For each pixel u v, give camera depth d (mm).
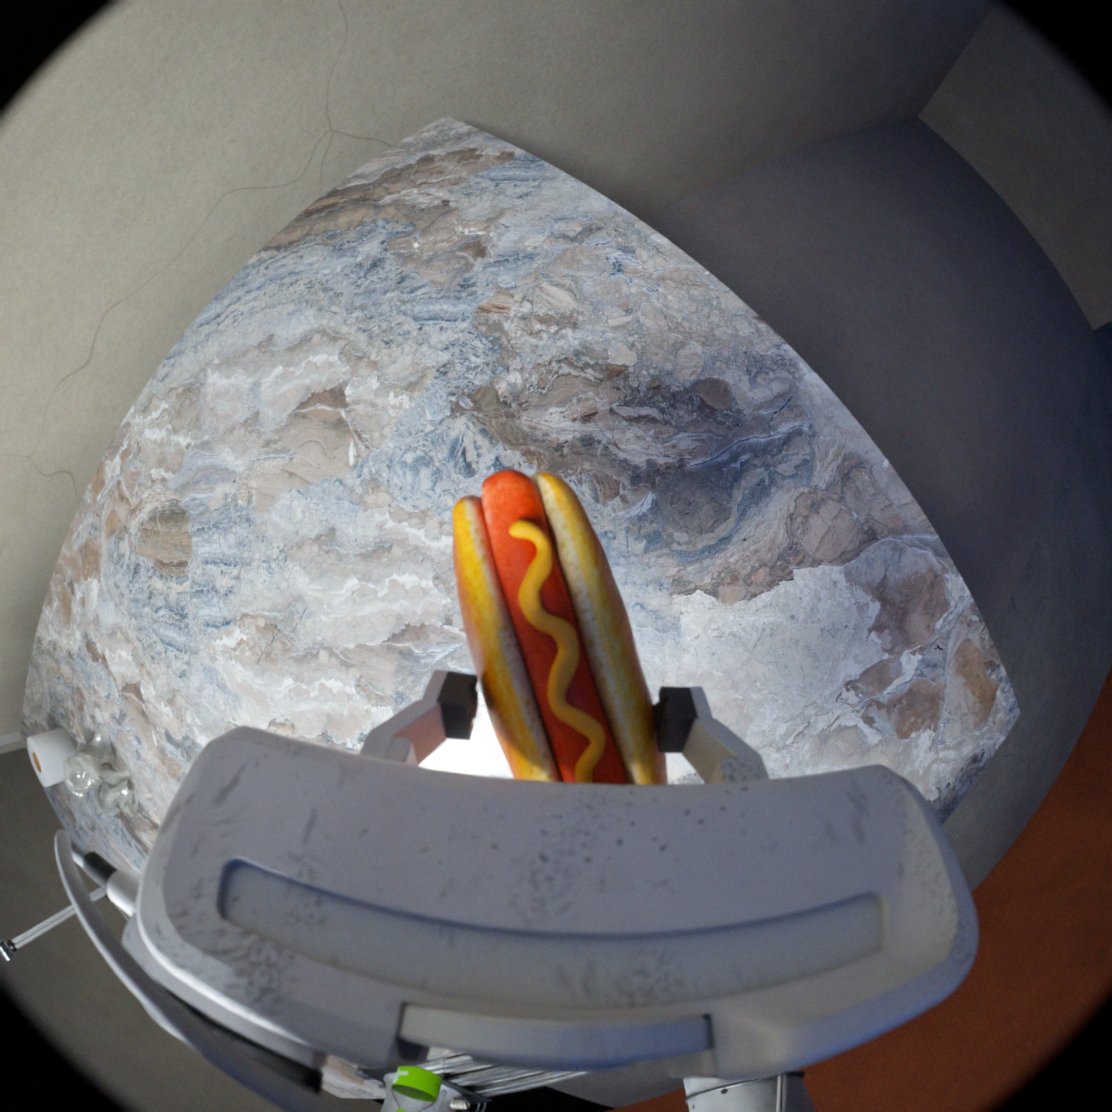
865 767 93
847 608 395
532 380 417
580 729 124
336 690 410
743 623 399
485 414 417
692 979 51
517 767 134
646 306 417
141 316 397
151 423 438
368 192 441
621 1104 1004
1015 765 1042
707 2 364
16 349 213
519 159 434
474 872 70
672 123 777
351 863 67
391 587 412
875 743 385
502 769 400
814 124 1018
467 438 416
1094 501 1069
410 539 414
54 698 431
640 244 421
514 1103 1025
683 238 1172
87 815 418
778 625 397
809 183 1172
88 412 416
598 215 425
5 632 407
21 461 321
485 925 60
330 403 424
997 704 376
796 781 91
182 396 437
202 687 416
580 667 133
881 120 1132
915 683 386
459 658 407
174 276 398
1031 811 1012
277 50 199
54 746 373
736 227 1169
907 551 394
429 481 416
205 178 307
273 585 417
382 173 442
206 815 66
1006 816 1026
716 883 68
